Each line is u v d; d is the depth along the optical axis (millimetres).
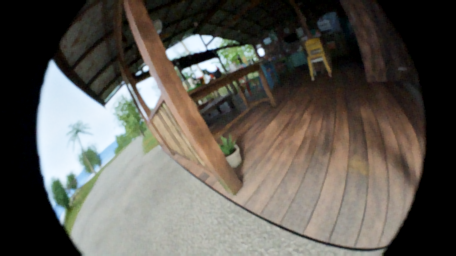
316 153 759
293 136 1062
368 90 940
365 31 659
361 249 159
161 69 504
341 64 2499
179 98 570
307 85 2154
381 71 781
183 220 745
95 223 948
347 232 266
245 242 472
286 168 795
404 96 417
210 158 679
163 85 516
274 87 3275
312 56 2054
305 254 298
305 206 502
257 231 505
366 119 682
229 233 551
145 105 1788
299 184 635
